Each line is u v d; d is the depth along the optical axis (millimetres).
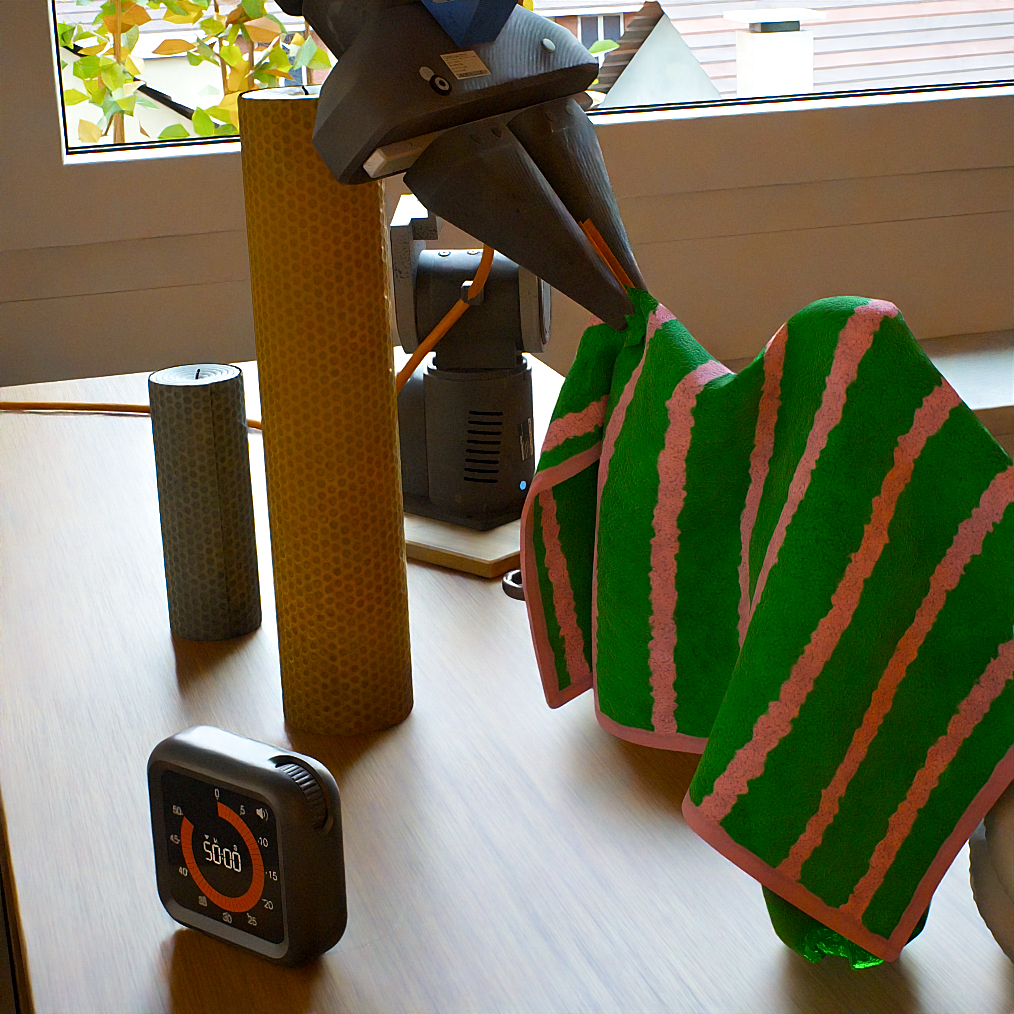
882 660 670
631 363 712
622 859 811
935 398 658
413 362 1185
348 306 883
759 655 662
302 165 862
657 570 709
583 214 721
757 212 2075
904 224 2126
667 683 727
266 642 1057
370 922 770
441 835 837
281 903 726
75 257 1893
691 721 731
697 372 680
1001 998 701
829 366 661
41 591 1148
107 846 839
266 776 717
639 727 739
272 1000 718
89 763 919
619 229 726
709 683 724
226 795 730
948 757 688
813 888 676
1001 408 1899
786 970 724
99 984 733
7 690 1007
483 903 780
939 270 2152
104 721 965
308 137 859
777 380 678
